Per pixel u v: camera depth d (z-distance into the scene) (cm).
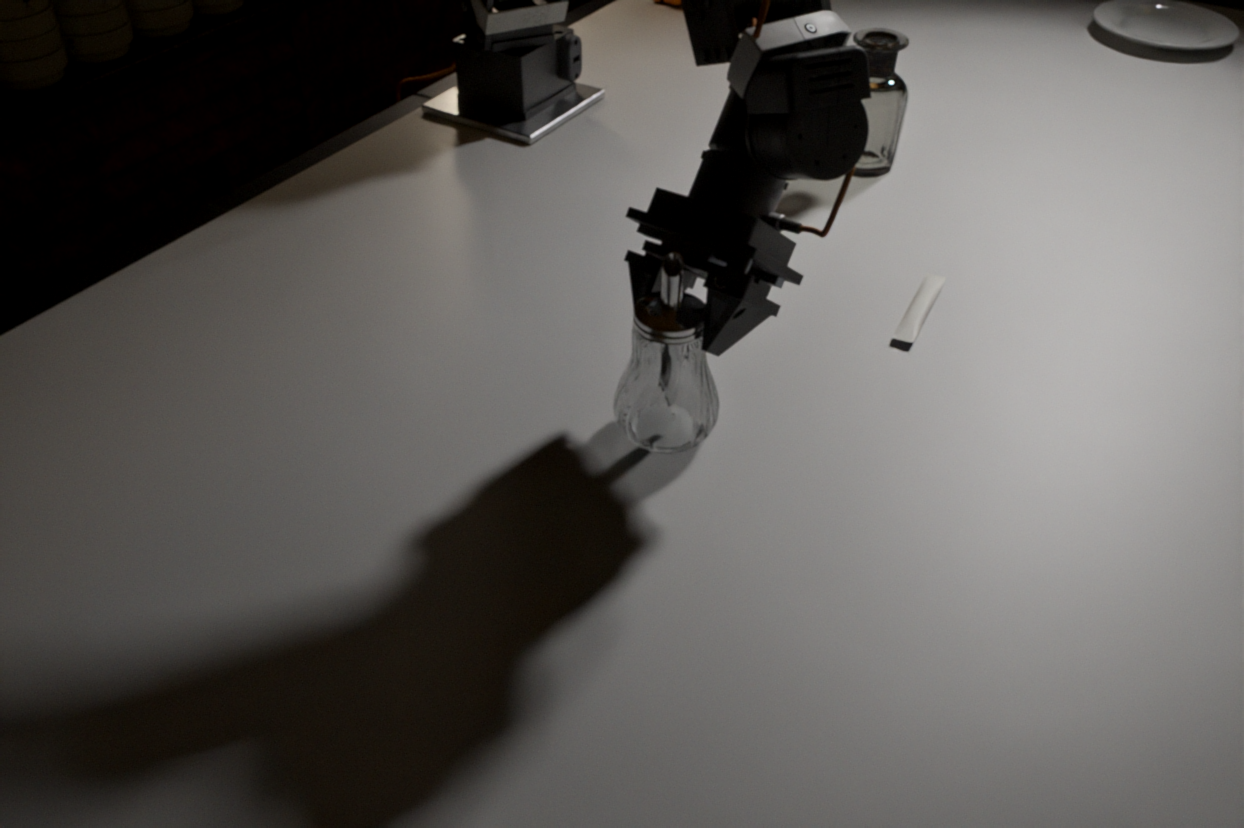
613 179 108.7
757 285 69.2
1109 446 79.0
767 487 75.1
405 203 104.3
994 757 59.2
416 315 90.1
